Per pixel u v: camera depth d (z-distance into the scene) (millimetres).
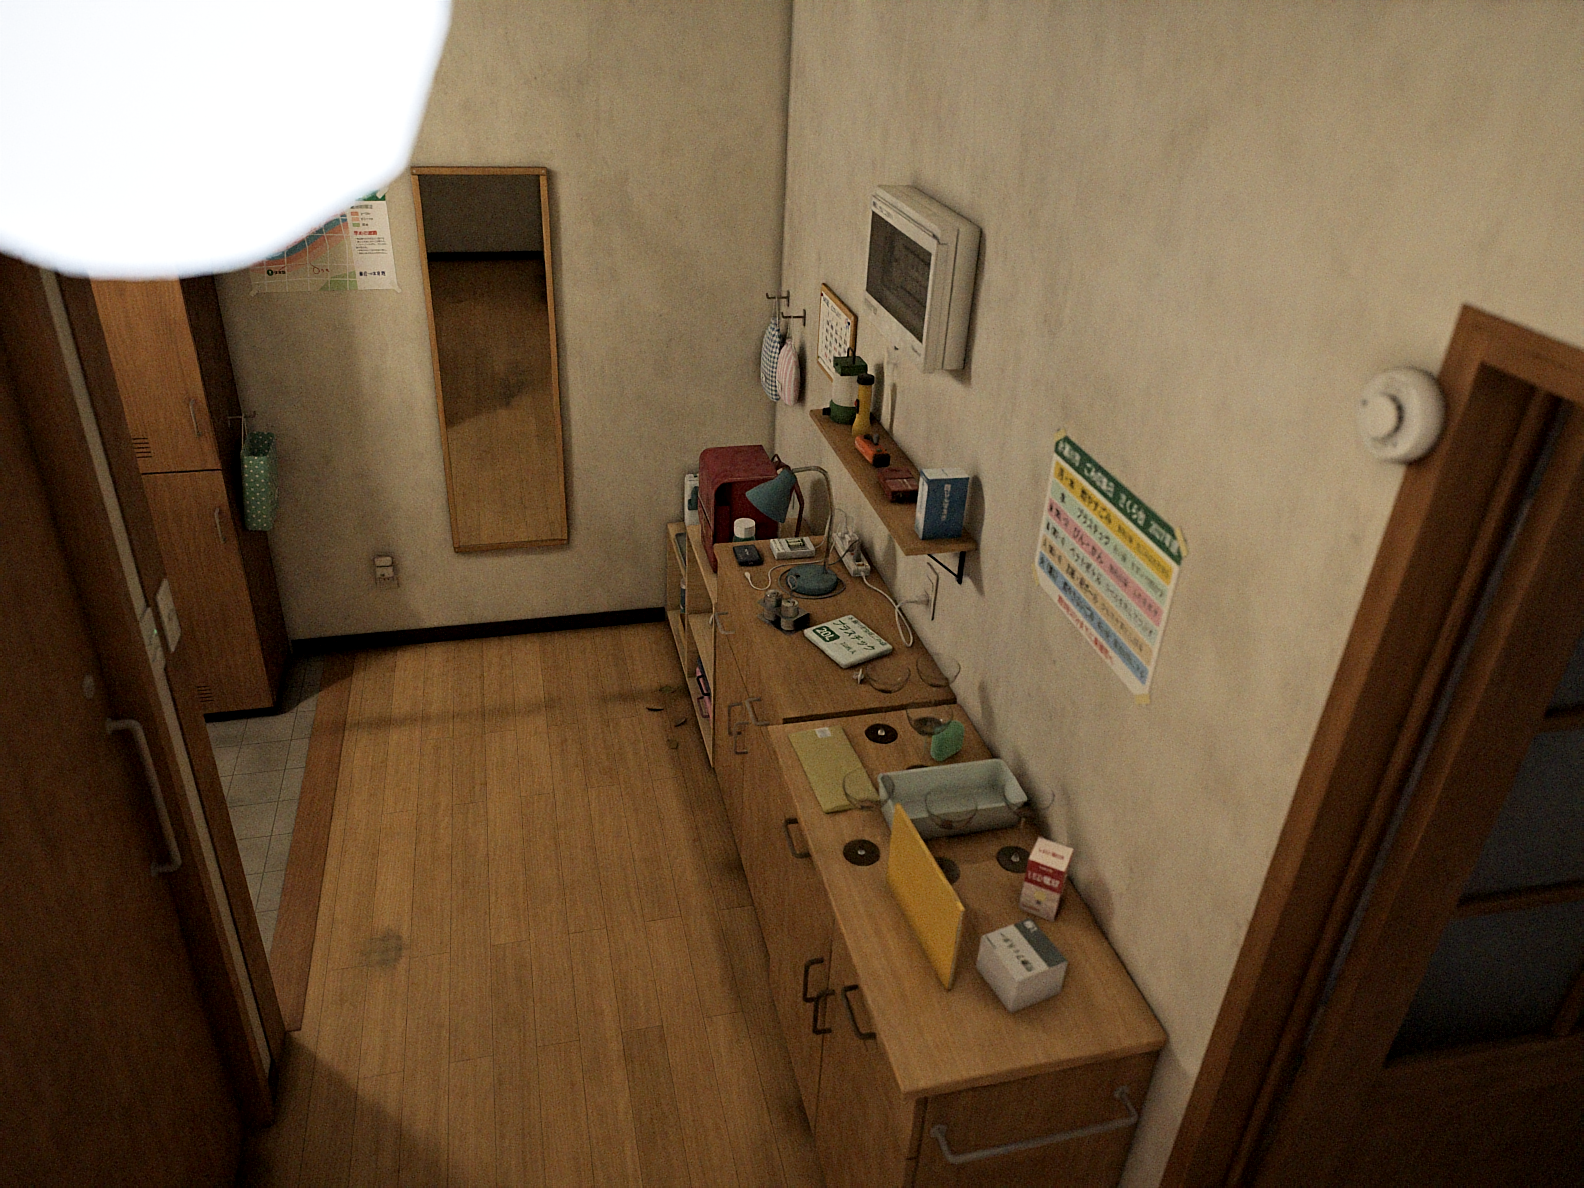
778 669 2804
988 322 2390
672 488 4394
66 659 1846
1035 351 2191
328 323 3780
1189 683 1772
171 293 3245
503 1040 2896
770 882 2987
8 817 1598
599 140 3711
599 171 3758
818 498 3833
